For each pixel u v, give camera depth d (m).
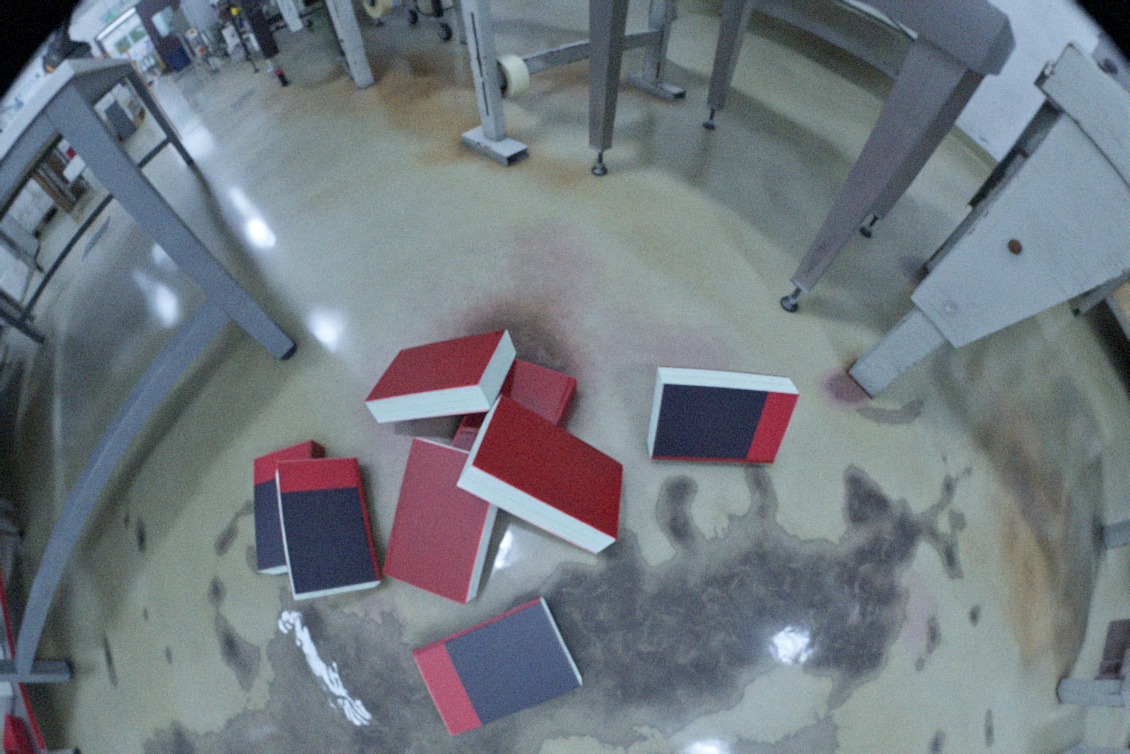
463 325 0.714
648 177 0.823
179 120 1.287
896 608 0.595
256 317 0.571
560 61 0.689
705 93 0.967
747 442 0.603
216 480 0.643
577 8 1.268
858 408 0.683
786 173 0.854
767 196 0.821
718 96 0.778
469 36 0.534
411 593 0.603
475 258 0.754
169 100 1.652
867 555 0.618
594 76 0.569
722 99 0.789
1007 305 0.335
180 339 0.472
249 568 0.605
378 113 0.946
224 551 0.611
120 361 0.729
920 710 0.546
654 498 0.641
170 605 0.580
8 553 0.564
